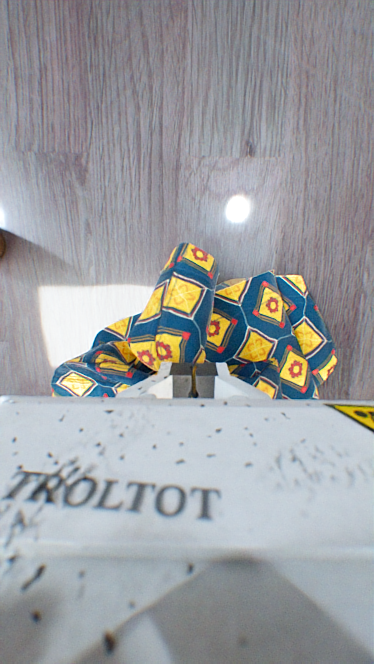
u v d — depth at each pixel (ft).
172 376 0.327
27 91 0.537
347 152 0.558
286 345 0.537
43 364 0.626
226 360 0.512
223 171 0.562
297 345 0.551
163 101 0.541
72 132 0.549
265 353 0.527
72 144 0.552
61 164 0.558
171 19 0.518
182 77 0.534
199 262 0.453
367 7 0.517
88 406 0.201
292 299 0.571
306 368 0.548
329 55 0.529
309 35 0.524
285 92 0.539
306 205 0.574
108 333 0.600
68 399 0.215
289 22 0.520
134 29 0.521
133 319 0.559
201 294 0.421
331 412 0.195
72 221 0.576
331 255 0.590
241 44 0.526
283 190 0.569
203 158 0.558
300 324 0.572
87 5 0.514
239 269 0.594
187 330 0.379
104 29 0.520
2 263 0.590
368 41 0.526
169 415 0.190
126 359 0.523
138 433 0.170
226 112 0.545
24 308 0.605
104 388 0.589
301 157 0.559
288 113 0.545
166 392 0.319
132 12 0.516
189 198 0.570
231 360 0.512
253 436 0.168
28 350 0.621
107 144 0.553
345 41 0.526
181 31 0.522
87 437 0.166
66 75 0.533
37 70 0.531
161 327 0.397
